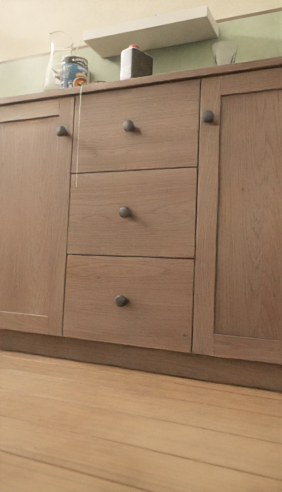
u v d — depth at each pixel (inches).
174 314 47.70
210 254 46.60
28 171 57.88
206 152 47.69
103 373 48.05
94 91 53.99
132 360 50.65
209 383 45.79
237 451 29.05
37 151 57.54
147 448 28.91
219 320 45.96
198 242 47.25
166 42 68.61
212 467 26.60
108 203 52.18
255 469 26.55
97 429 31.82
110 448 28.68
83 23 77.20
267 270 44.37
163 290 48.44
